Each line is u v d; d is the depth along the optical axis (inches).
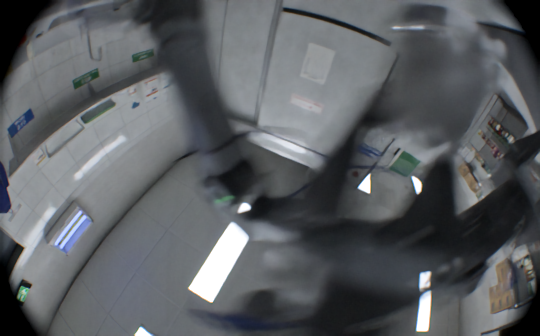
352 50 39.65
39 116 16.16
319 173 2.61
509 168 2.66
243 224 9.44
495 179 3.86
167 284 51.07
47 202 23.89
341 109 53.34
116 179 54.39
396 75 2.61
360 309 2.04
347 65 43.27
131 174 62.17
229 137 8.40
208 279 55.61
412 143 2.67
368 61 39.81
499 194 3.02
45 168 22.10
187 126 7.44
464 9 3.04
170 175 85.04
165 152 79.80
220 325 2.22
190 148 99.94
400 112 2.72
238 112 74.27
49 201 24.70
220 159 7.98
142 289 46.15
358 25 33.94
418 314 52.11
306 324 2.38
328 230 2.10
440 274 4.96
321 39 40.88
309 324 2.34
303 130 64.41
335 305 2.28
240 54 55.78
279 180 98.76
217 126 7.64
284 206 9.68
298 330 2.41
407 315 53.70
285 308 4.52
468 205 86.27
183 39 5.17
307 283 3.13
